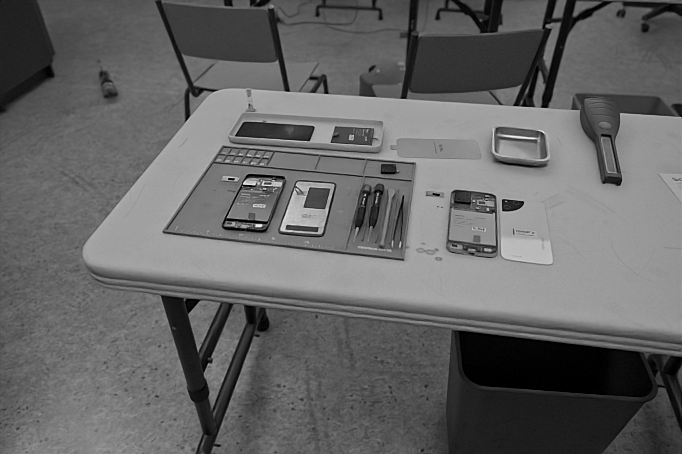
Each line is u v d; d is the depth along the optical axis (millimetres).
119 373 1489
